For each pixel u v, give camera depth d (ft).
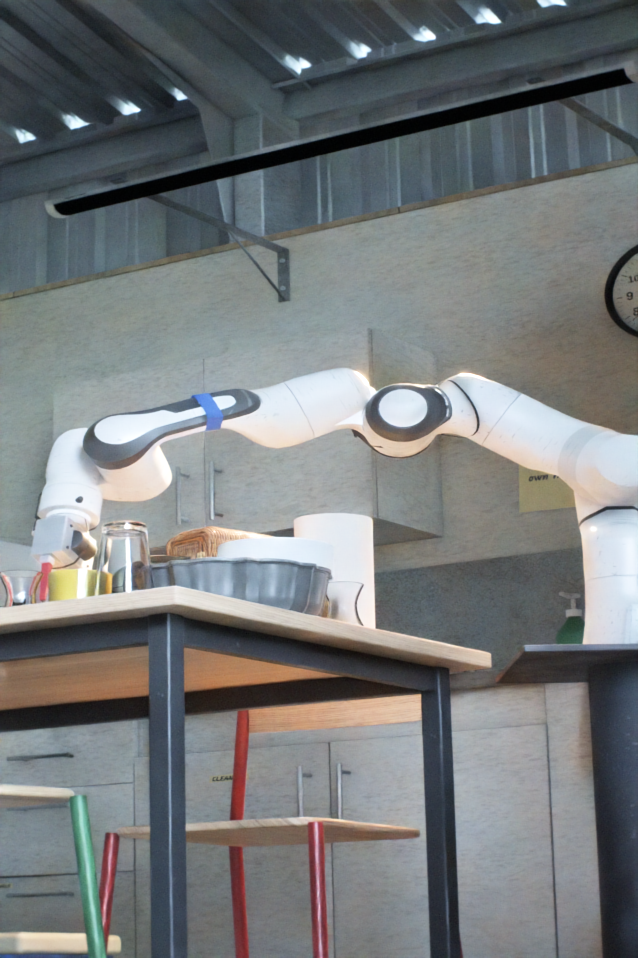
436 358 18.280
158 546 18.052
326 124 20.594
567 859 14.519
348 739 15.675
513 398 11.293
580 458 11.093
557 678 11.425
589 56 19.181
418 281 18.552
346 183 20.310
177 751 9.264
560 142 19.212
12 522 20.247
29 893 16.561
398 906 15.084
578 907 14.396
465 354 18.143
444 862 10.794
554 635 17.086
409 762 15.307
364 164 20.363
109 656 10.593
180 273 19.908
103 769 16.651
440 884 10.776
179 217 21.251
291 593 10.171
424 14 19.930
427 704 11.052
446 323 18.309
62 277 21.851
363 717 12.476
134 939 16.148
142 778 16.446
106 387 18.732
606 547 11.084
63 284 20.573
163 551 18.221
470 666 11.115
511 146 19.571
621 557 11.046
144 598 9.293
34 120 22.196
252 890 15.720
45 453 20.235
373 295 18.756
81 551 11.030
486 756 15.010
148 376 18.523
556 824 14.620
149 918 16.121
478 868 14.840
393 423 11.070
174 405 11.143
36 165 22.373
